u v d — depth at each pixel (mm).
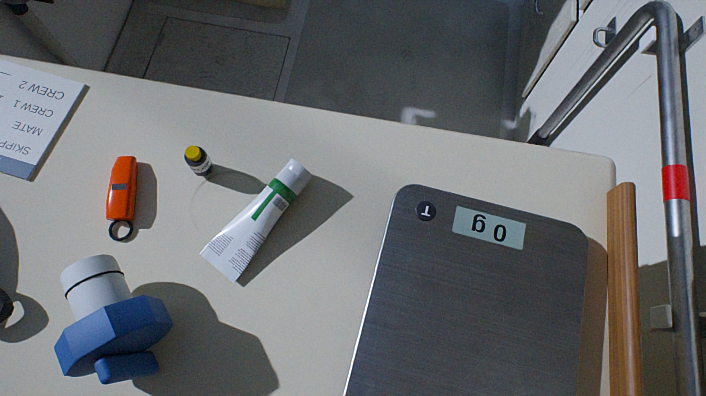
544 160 442
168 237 407
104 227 408
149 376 368
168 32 1523
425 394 352
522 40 1512
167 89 458
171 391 365
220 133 443
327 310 389
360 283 397
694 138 595
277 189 395
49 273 393
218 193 422
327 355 376
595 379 376
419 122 1432
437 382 355
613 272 397
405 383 354
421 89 1473
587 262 391
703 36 615
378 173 433
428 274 383
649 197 667
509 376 358
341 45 1523
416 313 372
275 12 1561
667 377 569
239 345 377
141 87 458
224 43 1514
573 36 1071
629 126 756
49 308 384
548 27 1220
